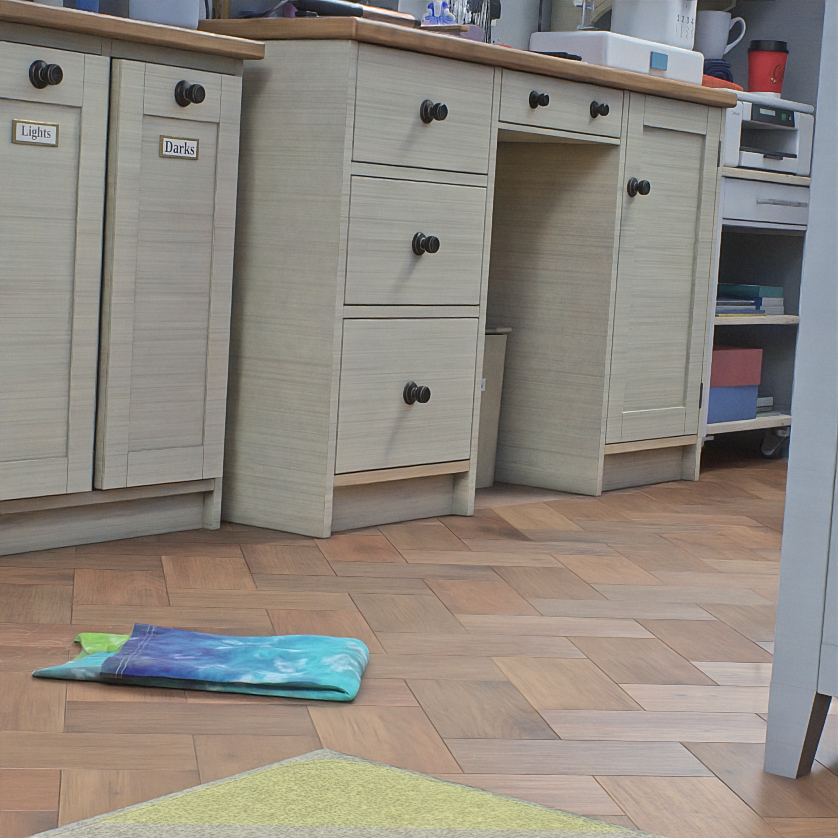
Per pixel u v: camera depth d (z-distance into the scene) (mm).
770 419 4178
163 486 2798
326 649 1991
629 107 3471
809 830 1583
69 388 2607
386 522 3054
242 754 1704
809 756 1747
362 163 2860
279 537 2866
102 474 2675
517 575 2668
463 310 3114
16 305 2514
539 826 1527
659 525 3215
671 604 2524
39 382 2561
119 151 2630
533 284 3578
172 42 2669
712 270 3797
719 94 3704
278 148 2890
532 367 3588
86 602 2315
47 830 1467
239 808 1527
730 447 4442
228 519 2982
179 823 1481
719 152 3762
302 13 2862
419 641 2208
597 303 3501
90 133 2583
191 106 2735
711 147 3739
